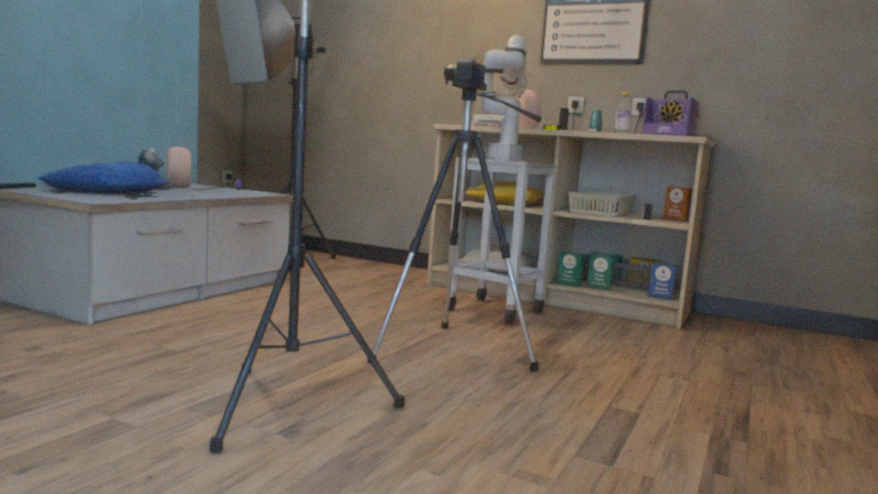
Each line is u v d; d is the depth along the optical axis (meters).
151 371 1.958
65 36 2.944
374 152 4.062
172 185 3.227
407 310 2.920
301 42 1.614
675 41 3.223
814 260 3.046
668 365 2.379
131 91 3.278
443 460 1.523
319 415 1.727
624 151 3.370
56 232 2.409
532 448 1.619
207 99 4.200
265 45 3.358
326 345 2.330
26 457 1.403
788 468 1.609
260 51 3.370
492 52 2.797
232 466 1.427
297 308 1.727
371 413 1.763
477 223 3.780
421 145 3.910
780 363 2.504
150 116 3.397
